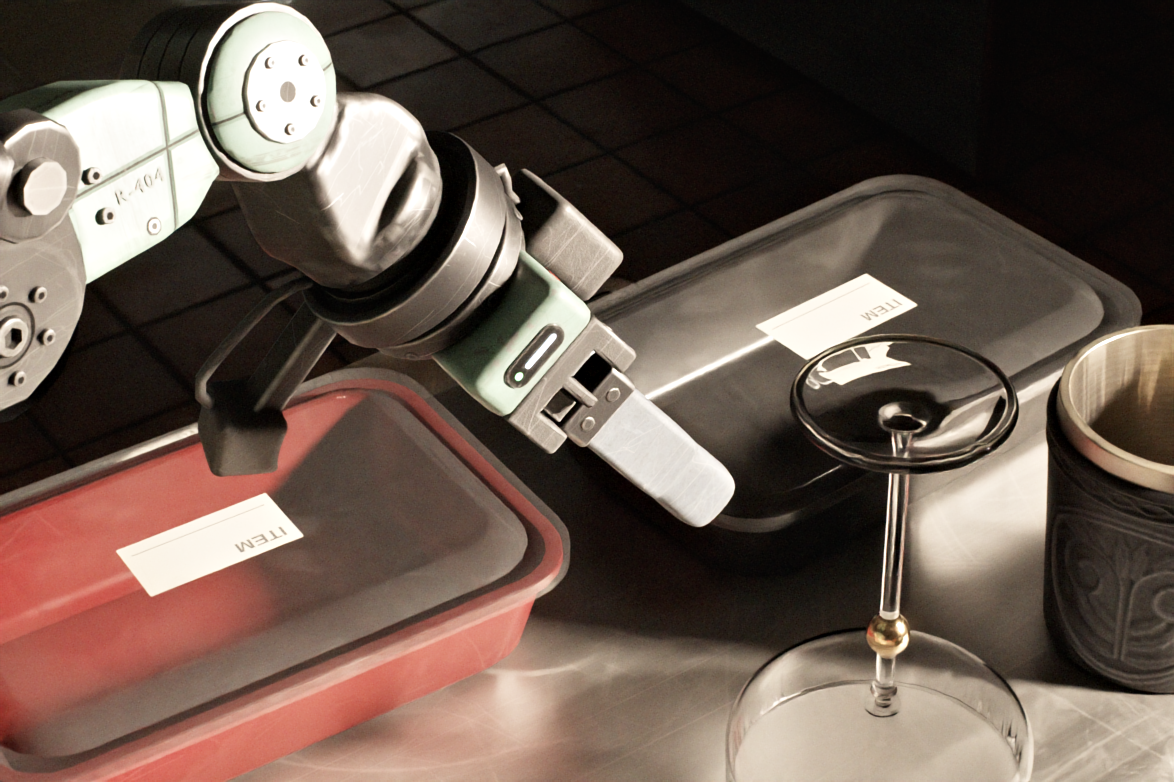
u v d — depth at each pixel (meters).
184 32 0.560
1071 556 0.850
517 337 0.604
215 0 3.292
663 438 0.653
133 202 0.539
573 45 3.151
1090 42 3.136
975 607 0.903
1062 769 0.831
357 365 1.056
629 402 0.641
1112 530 0.824
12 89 3.099
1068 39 3.143
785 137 2.940
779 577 0.921
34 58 3.169
